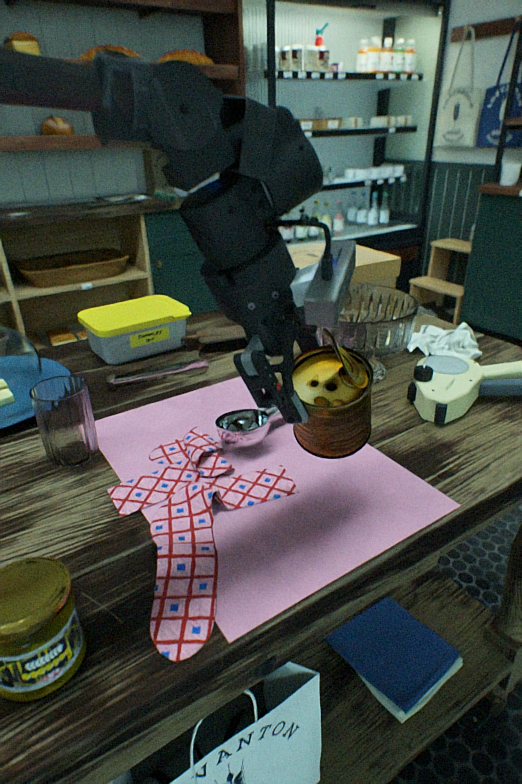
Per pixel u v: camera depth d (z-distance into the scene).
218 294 0.425
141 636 0.439
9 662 0.367
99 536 0.544
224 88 2.830
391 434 0.706
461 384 0.746
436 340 0.985
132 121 0.335
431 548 0.559
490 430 0.710
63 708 0.388
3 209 2.521
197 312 3.021
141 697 0.394
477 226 2.811
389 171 3.383
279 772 0.769
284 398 0.445
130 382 0.833
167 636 0.436
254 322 0.431
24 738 0.371
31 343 2.821
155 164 2.811
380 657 1.026
